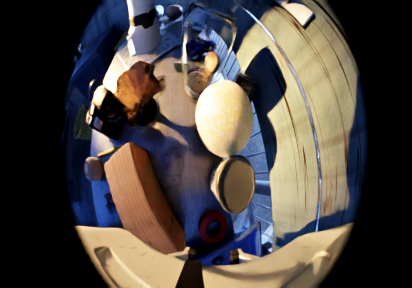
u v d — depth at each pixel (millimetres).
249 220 243
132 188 96
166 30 304
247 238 221
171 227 126
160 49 256
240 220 234
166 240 96
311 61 71
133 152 112
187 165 222
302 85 105
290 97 137
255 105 246
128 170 99
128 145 107
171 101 241
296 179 134
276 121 183
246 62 245
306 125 110
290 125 147
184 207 194
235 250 69
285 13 74
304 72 93
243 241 214
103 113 90
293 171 143
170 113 233
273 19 110
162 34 278
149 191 118
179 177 208
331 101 51
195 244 175
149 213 98
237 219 232
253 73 229
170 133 223
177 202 191
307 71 86
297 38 80
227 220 221
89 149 414
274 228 179
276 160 191
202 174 230
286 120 156
